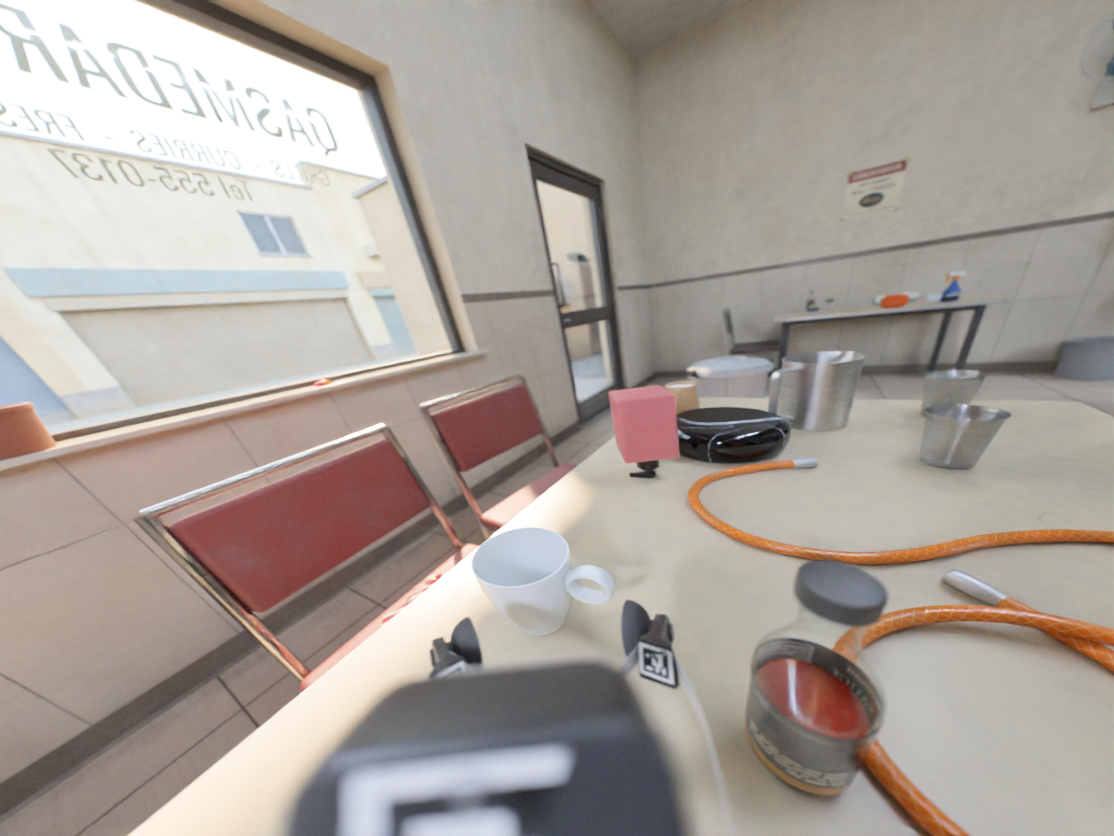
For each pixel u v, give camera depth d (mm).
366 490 681
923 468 498
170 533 477
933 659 259
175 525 478
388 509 712
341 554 634
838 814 191
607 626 322
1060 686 233
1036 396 2191
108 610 864
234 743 858
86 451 811
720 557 386
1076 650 252
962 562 337
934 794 194
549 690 61
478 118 1615
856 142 2472
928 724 223
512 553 351
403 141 1384
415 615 364
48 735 810
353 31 1163
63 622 810
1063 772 195
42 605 784
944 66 2152
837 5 2225
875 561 343
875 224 2628
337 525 634
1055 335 2483
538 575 361
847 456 559
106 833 723
